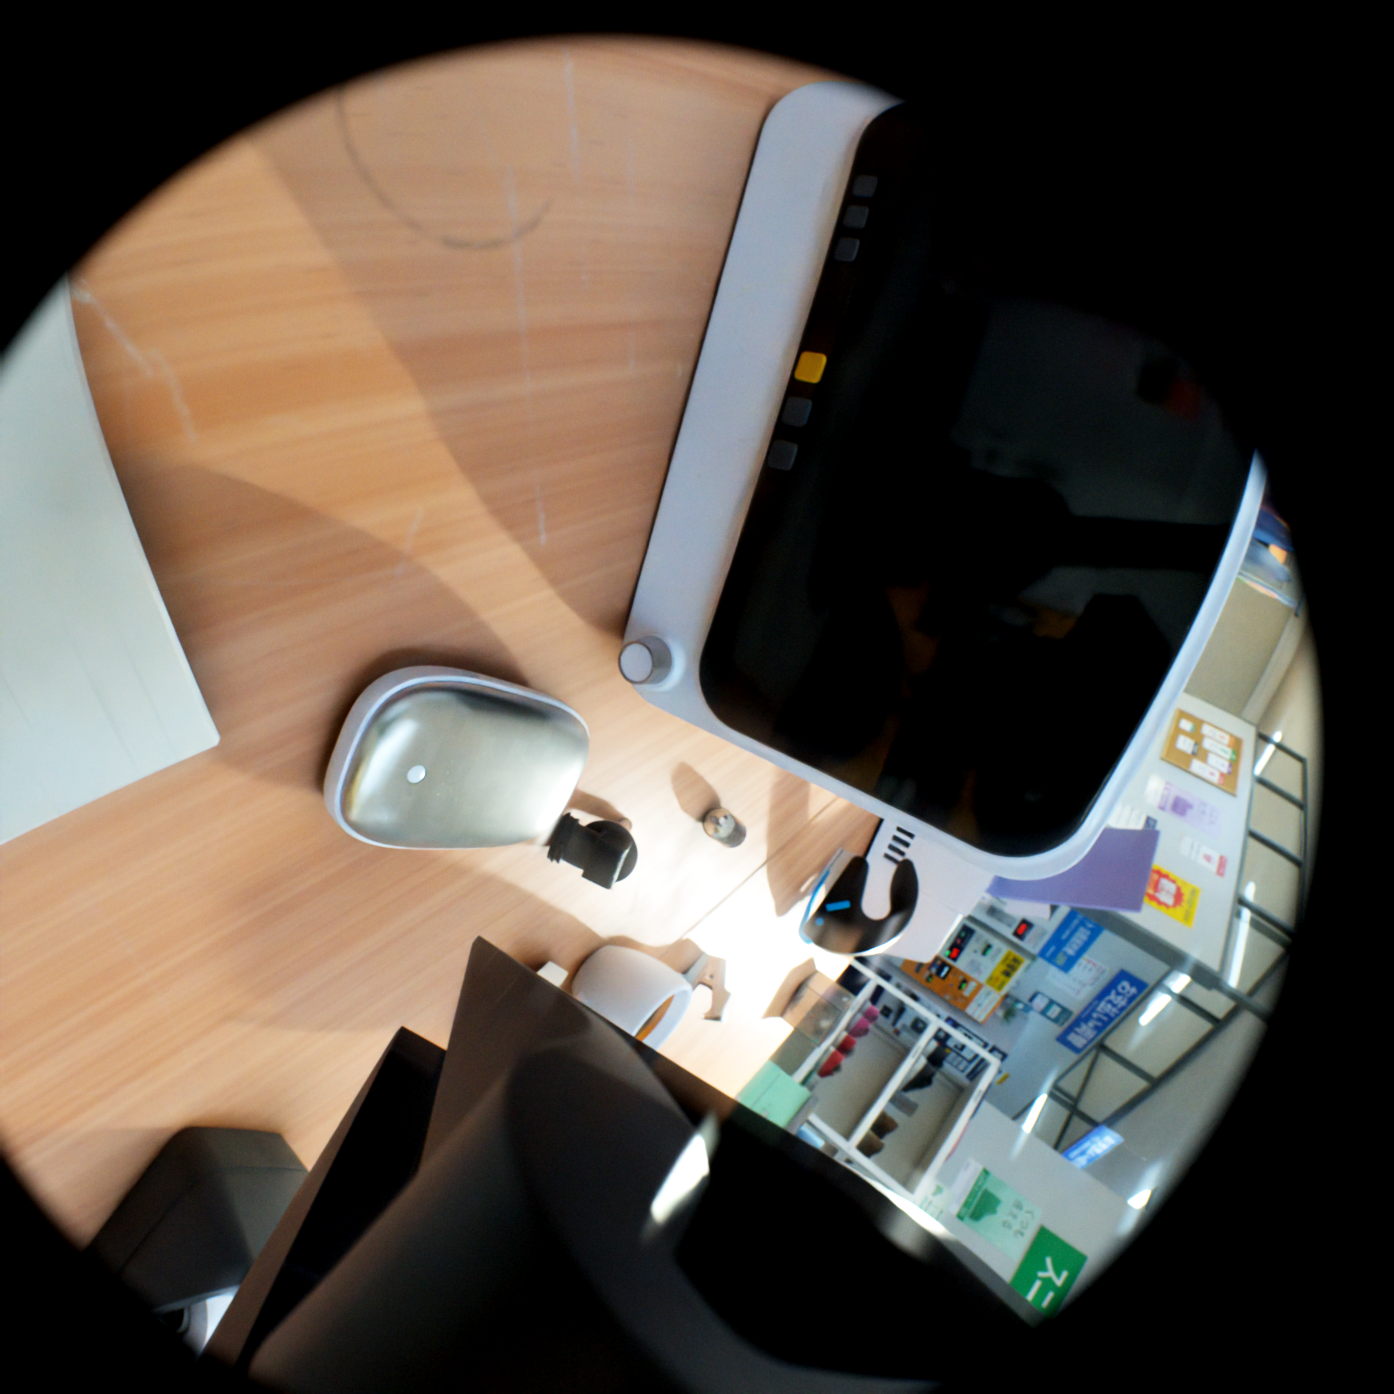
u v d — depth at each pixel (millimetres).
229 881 187
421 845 207
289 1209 65
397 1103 79
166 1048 196
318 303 131
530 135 141
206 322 118
